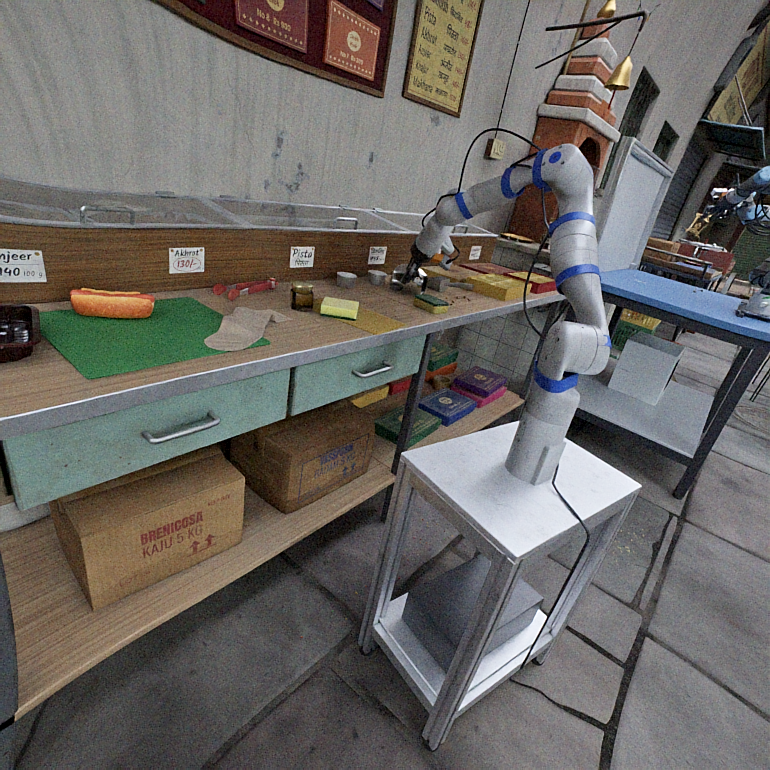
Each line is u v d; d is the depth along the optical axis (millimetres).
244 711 1041
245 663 1143
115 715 1003
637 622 1479
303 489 1319
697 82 4954
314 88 1541
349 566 1486
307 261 1409
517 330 2847
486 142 2446
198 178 1377
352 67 1589
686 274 4589
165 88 1210
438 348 2488
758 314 2075
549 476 958
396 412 1895
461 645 889
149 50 1162
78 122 1111
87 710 1009
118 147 1183
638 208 2631
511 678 1237
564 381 843
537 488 932
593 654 1341
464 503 846
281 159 1565
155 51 1170
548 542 805
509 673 1106
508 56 2279
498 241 2758
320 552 1516
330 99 1608
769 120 9636
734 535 2012
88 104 1113
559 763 1071
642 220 2820
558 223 942
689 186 7516
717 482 2420
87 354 750
